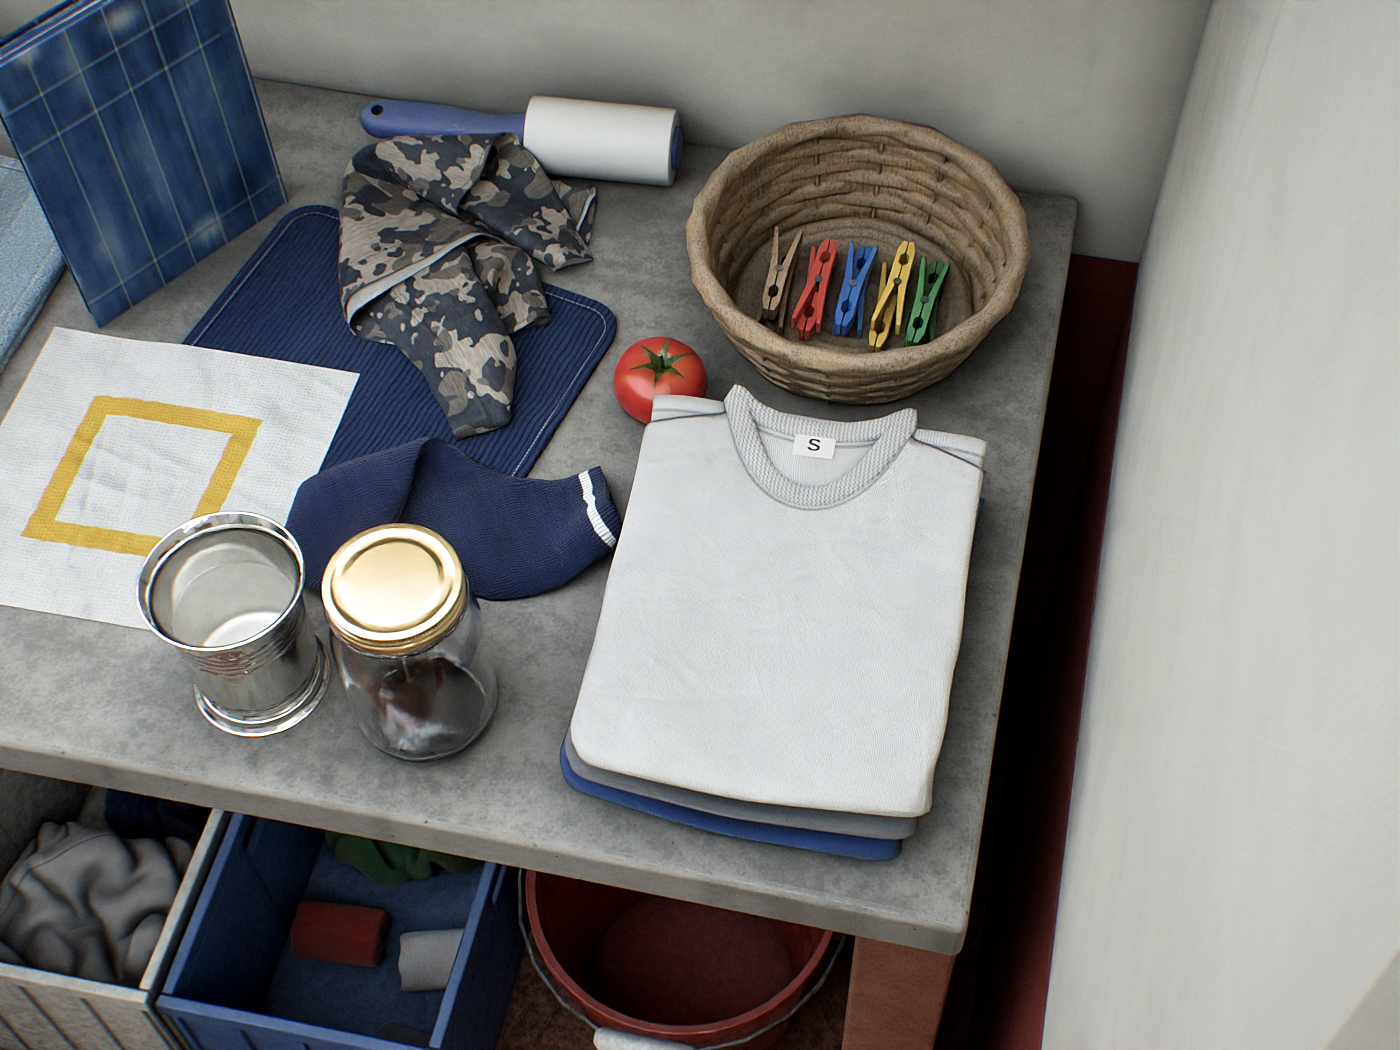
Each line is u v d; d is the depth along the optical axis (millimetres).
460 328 1194
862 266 1253
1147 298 1199
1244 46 889
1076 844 1018
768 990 1871
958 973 1885
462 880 1933
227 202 1259
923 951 1111
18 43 1080
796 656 1026
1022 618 1749
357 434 1186
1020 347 1221
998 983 1493
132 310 1251
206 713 1078
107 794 1987
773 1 1217
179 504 1156
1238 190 800
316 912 1860
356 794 1050
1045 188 1300
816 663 1023
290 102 1358
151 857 1801
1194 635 682
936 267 1251
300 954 1860
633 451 1180
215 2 1154
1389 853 356
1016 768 1783
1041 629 1757
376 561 973
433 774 1056
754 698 1011
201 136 1207
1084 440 1514
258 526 1028
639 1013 1860
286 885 1867
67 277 1267
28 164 1119
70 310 1251
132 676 1095
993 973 1588
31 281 1251
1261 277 676
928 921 1005
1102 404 1440
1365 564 419
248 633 1088
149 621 991
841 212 1280
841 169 1261
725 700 1009
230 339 1230
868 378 1141
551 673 1091
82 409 1203
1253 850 494
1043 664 1623
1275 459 569
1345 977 374
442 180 1276
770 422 1120
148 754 1067
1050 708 1420
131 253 1222
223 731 1074
